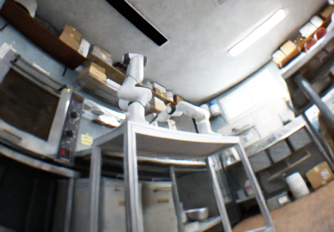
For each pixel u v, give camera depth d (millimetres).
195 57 2686
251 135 2276
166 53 2570
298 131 1515
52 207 656
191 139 838
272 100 2472
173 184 969
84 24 2196
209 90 3219
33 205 580
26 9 1646
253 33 2571
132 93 1085
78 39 2027
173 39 2456
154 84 2788
